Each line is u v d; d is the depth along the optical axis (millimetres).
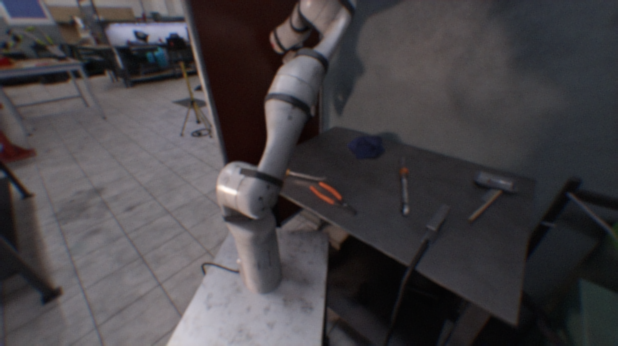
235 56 778
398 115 1020
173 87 5824
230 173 441
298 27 612
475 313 542
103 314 1261
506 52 724
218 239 1672
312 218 1765
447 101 879
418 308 938
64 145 3092
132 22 5848
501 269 516
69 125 3722
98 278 1442
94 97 3780
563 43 646
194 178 2346
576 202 687
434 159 921
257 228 490
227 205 465
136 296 1338
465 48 783
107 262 1537
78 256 1585
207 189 2183
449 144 935
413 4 826
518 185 766
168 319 1228
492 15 711
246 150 938
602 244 627
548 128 733
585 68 639
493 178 789
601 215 737
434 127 945
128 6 7752
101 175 2442
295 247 701
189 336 510
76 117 4046
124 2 7653
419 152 972
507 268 517
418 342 882
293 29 624
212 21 691
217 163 2587
